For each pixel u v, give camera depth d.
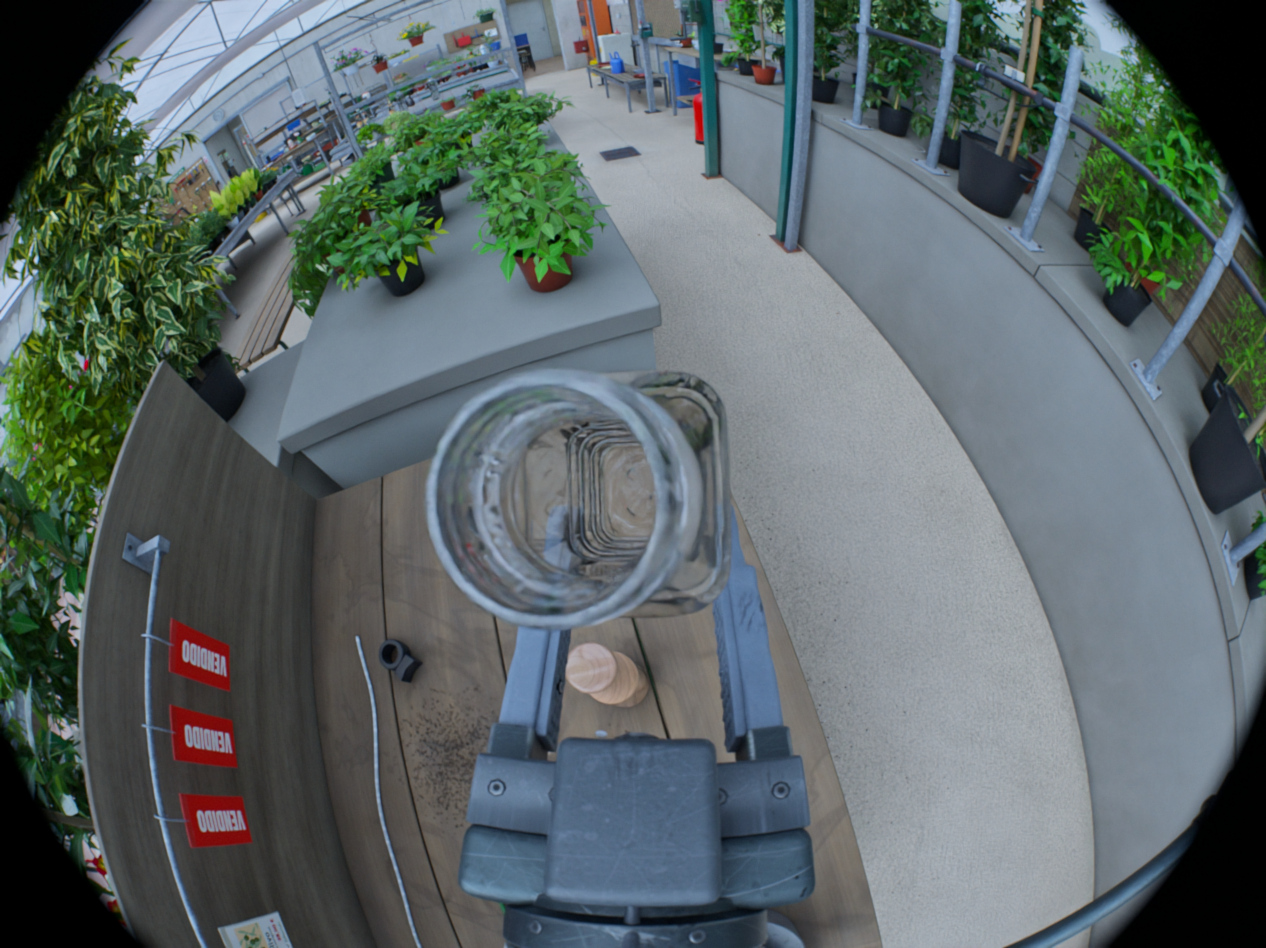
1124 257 0.753
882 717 1.007
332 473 0.760
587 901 0.052
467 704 0.448
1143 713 0.477
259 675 0.370
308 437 0.646
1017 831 0.667
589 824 0.064
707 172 2.571
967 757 0.873
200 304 0.518
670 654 0.457
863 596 1.196
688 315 1.859
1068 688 0.862
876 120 1.343
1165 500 0.491
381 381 0.642
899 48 0.880
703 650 0.454
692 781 0.070
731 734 0.110
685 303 1.902
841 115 1.358
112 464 0.506
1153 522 0.539
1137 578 0.599
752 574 0.150
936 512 1.285
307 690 0.446
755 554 0.501
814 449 1.465
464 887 0.065
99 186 0.223
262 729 0.334
